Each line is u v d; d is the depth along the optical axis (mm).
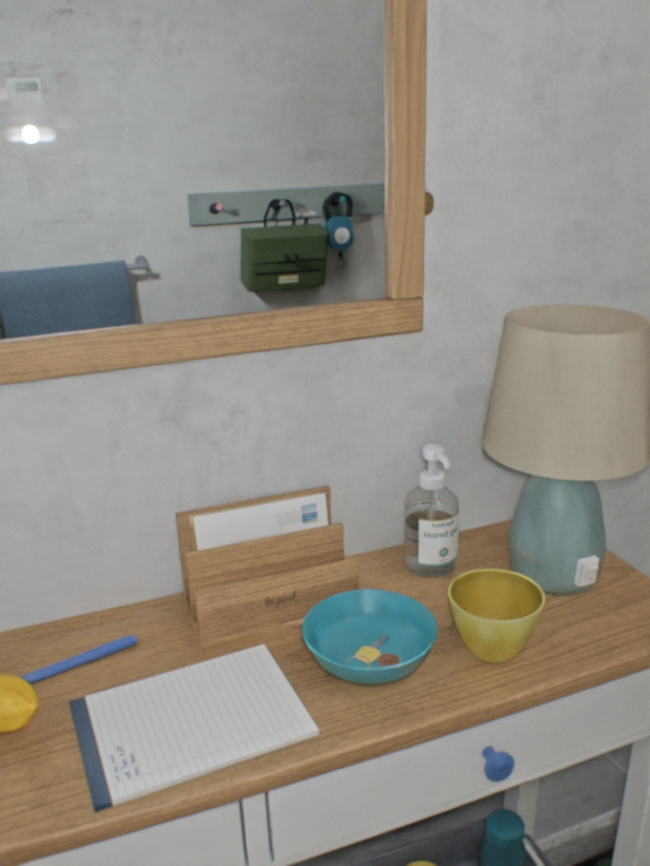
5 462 830
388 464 1008
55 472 853
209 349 845
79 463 860
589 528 897
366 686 782
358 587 955
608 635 847
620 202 1003
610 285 1042
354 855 1238
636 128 975
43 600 898
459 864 1241
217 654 838
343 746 705
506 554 1018
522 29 876
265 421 925
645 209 1021
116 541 907
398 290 904
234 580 885
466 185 917
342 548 922
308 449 958
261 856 734
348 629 856
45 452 842
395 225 875
